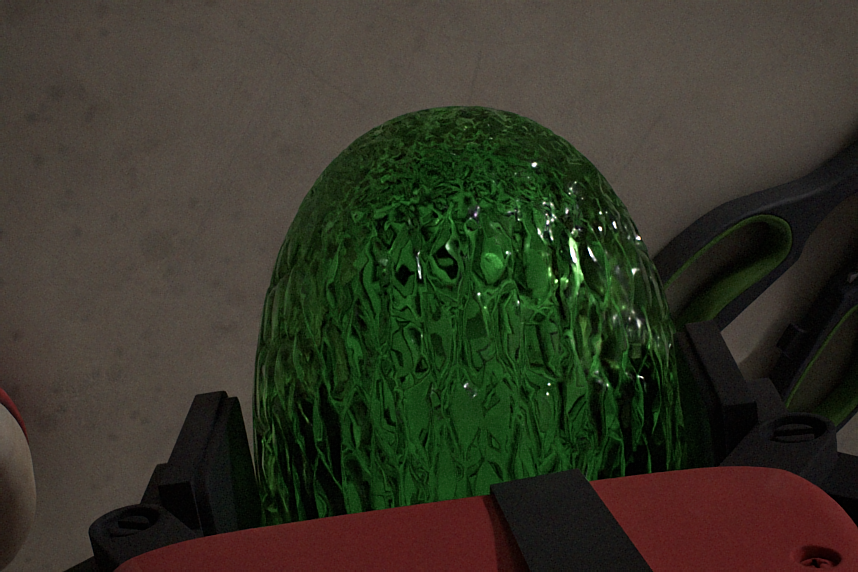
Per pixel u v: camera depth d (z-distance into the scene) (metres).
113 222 0.420
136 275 0.429
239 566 0.183
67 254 0.420
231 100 0.417
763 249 0.489
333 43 0.420
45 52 0.395
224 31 0.409
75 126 0.406
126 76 0.405
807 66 0.474
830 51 0.475
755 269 0.486
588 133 0.458
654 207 0.477
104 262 0.424
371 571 0.173
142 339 0.438
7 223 0.411
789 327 0.507
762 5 0.460
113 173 0.415
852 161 0.482
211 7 0.405
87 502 0.453
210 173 0.424
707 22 0.456
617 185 0.469
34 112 0.401
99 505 0.455
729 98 0.470
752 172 0.484
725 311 0.486
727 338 0.507
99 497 0.454
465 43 0.433
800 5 0.465
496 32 0.435
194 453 0.234
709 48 0.460
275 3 0.410
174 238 0.428
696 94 0.465
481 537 0.178
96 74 0.402
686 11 0.452
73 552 0.459
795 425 0.216
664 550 0.168
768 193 0.482
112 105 0.407
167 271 0.432
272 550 0.186
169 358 0.443
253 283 0.442
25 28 0.391
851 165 0.481
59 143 0.406
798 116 0.481
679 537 0.171
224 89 0.415
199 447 0.236
